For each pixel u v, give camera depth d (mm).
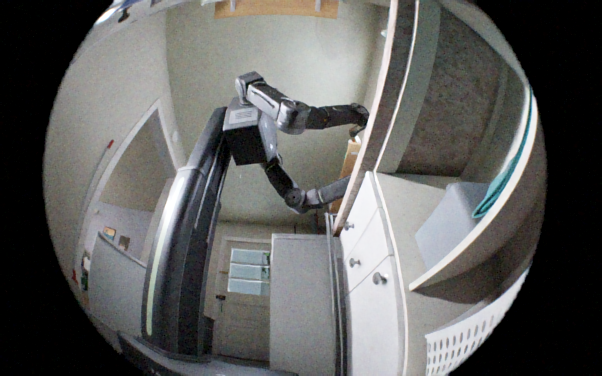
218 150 841
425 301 362
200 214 655
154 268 435
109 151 1093
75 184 677
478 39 283
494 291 290
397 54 402
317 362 604
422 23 313
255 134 868
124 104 1194
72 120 564
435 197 588
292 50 1775
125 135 1294
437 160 631
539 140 80
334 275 915
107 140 1050
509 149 410
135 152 2547
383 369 292
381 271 487
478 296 324
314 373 558
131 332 699
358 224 706
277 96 732
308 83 2025
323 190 916
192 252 565
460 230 302
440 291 373
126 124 1283
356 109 826
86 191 765
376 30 1567
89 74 602
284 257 968
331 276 883
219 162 858
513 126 364
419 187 614
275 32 1637
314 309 797
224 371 316
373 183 626
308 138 2497
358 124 868
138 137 2369
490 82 380
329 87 2052
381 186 607
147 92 1513
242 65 1866
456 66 387
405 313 351
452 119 512
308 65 1887
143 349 198
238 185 3036
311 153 2651
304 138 2497
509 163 257
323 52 1786
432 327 304
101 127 946
